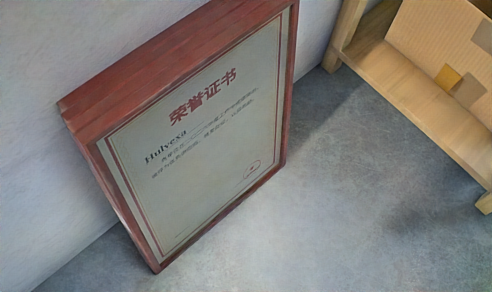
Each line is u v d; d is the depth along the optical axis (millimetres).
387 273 830
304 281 815
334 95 977
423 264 841
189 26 530
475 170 839
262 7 548
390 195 893
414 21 856
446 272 838
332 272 825
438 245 858
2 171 492
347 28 869
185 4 519
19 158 498
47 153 531
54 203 623
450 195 902
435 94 901
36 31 391
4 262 635
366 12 990
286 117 765
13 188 529
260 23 545
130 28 481
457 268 842
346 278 822
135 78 496
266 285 808
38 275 749
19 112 447
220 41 522
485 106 848
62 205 644
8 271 662
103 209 752
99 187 687
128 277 796
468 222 881
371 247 849
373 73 910
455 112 887
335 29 896
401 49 926
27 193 558
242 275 812
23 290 747
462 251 856
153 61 505
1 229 570
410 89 901
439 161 931
